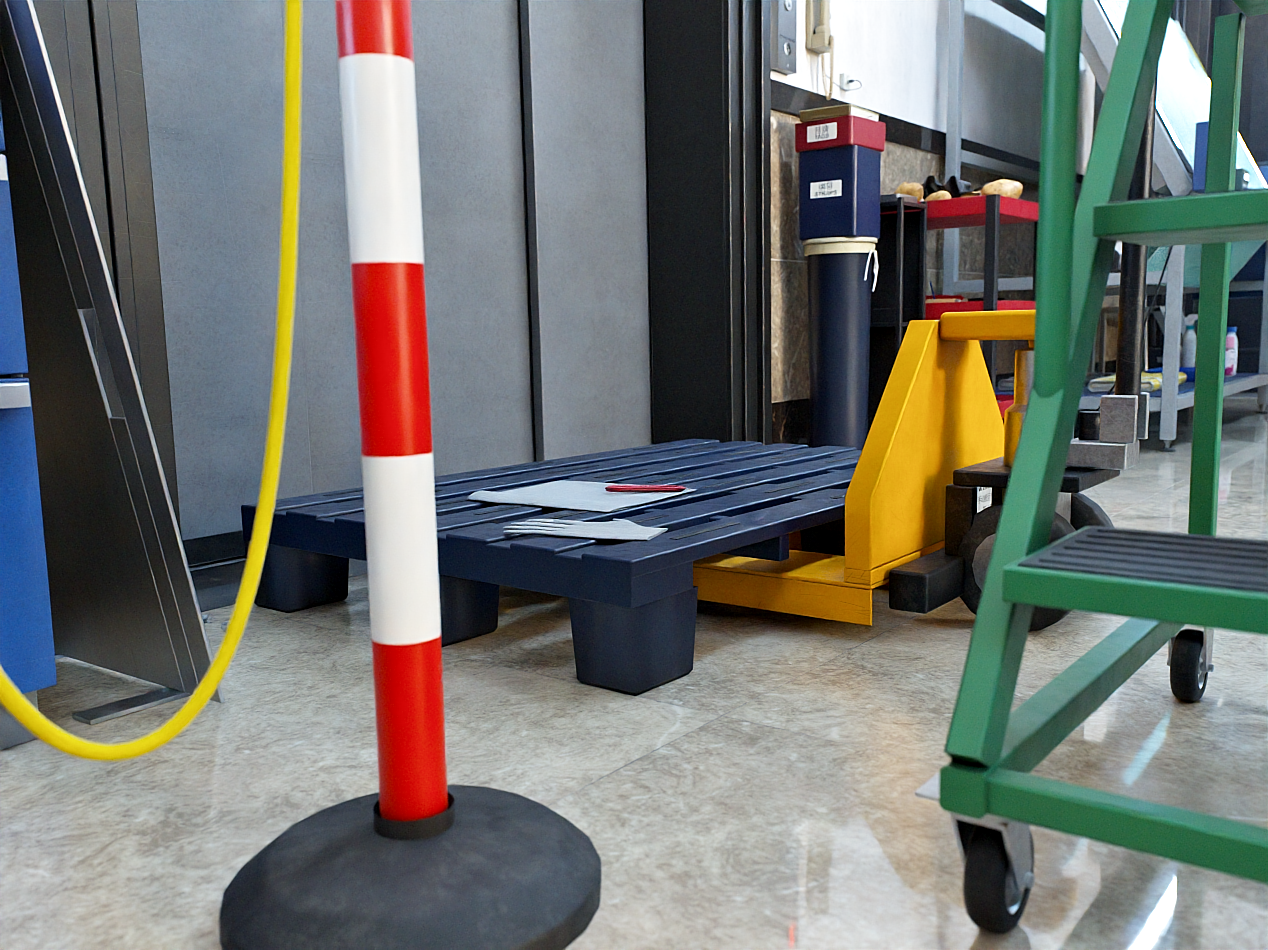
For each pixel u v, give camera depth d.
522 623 1.668
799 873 0.891
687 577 1.376
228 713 1.301
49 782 1.114
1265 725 1.199
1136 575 0.694
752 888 0.869
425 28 2.513
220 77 2.086
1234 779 1.061
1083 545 0.789
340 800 1.050
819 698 1.306
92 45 1.622
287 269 0.738
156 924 0.840
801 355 3.311
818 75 3.322
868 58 3.565
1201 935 0.797
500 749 1.167
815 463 2.164
